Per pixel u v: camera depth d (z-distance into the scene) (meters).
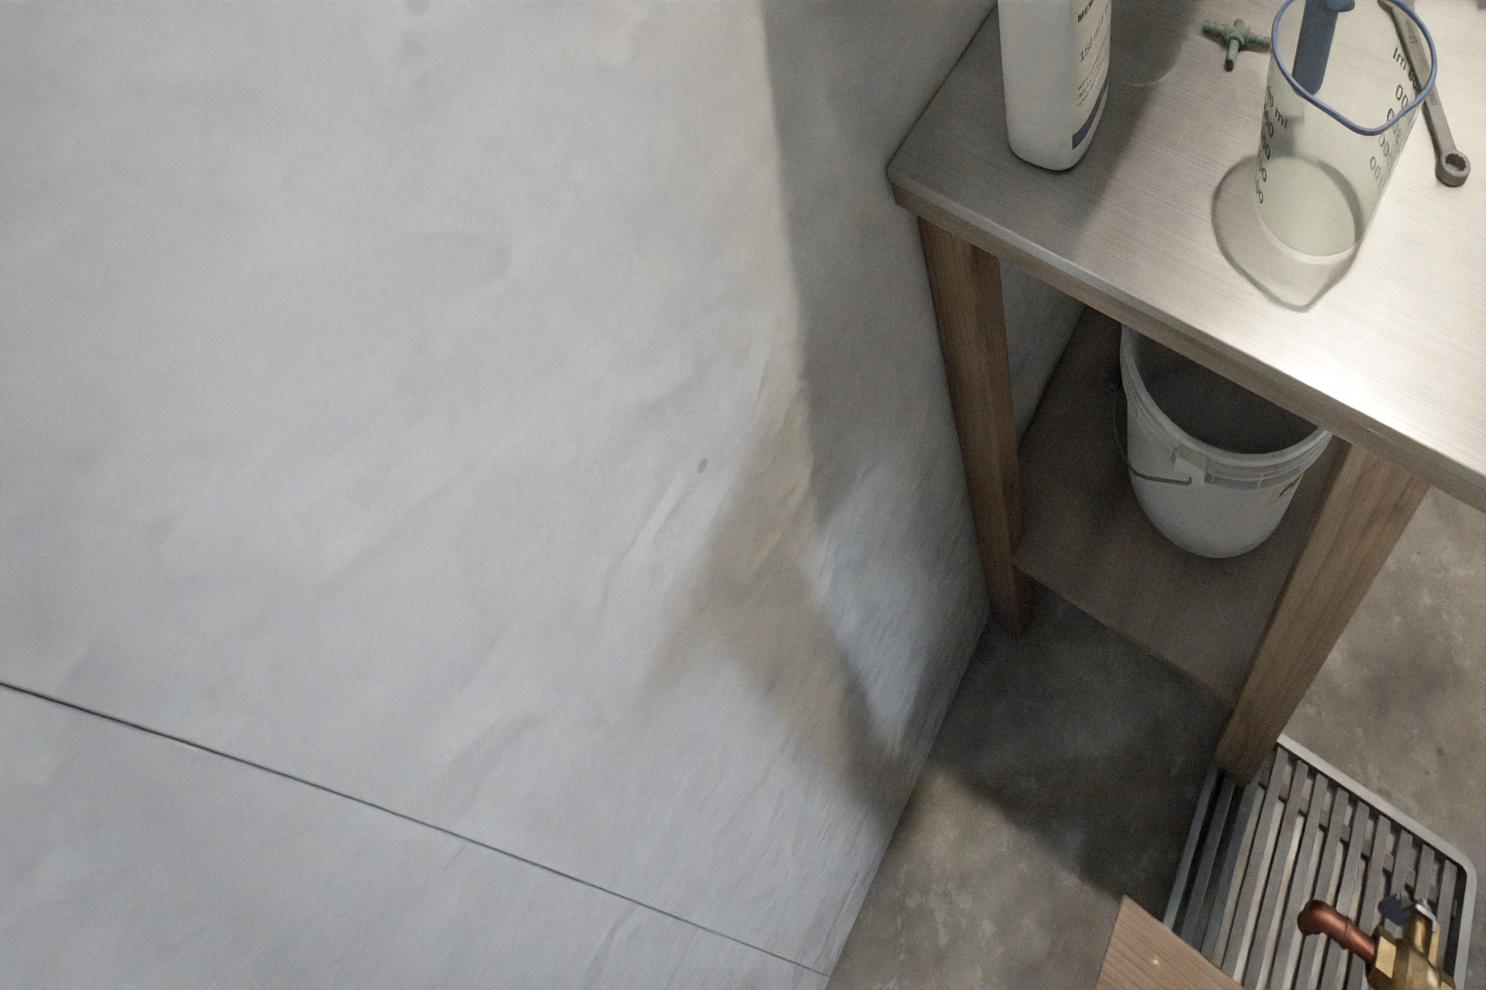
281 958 0.372
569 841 0.527
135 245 0.258
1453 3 0.709
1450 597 1.313
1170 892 1.135
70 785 0.285
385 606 0.366
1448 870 1.101
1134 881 1.143
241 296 0.285
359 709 0.369
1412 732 1.220
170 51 0.252
